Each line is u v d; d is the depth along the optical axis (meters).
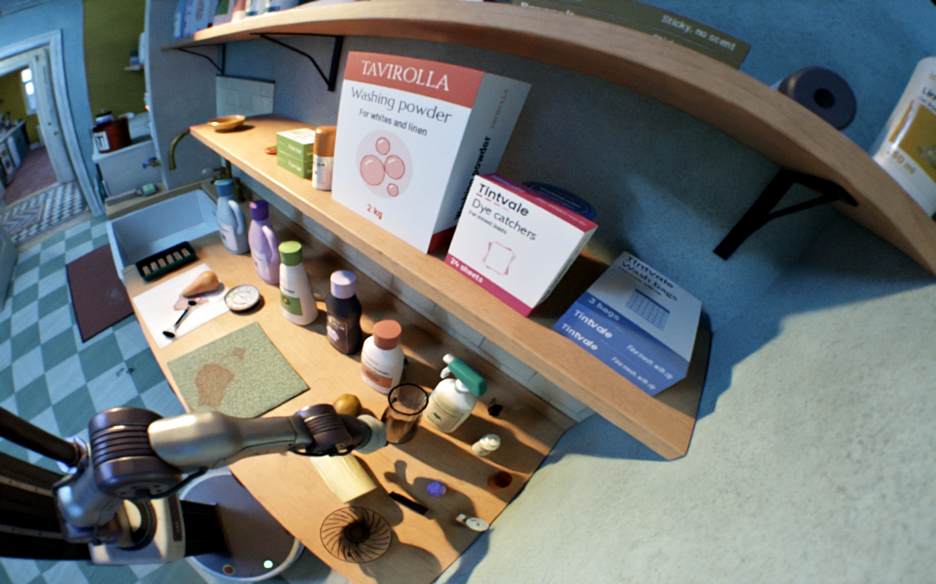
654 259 0.435
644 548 0.188
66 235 1.713
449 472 0.625
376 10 0.199
